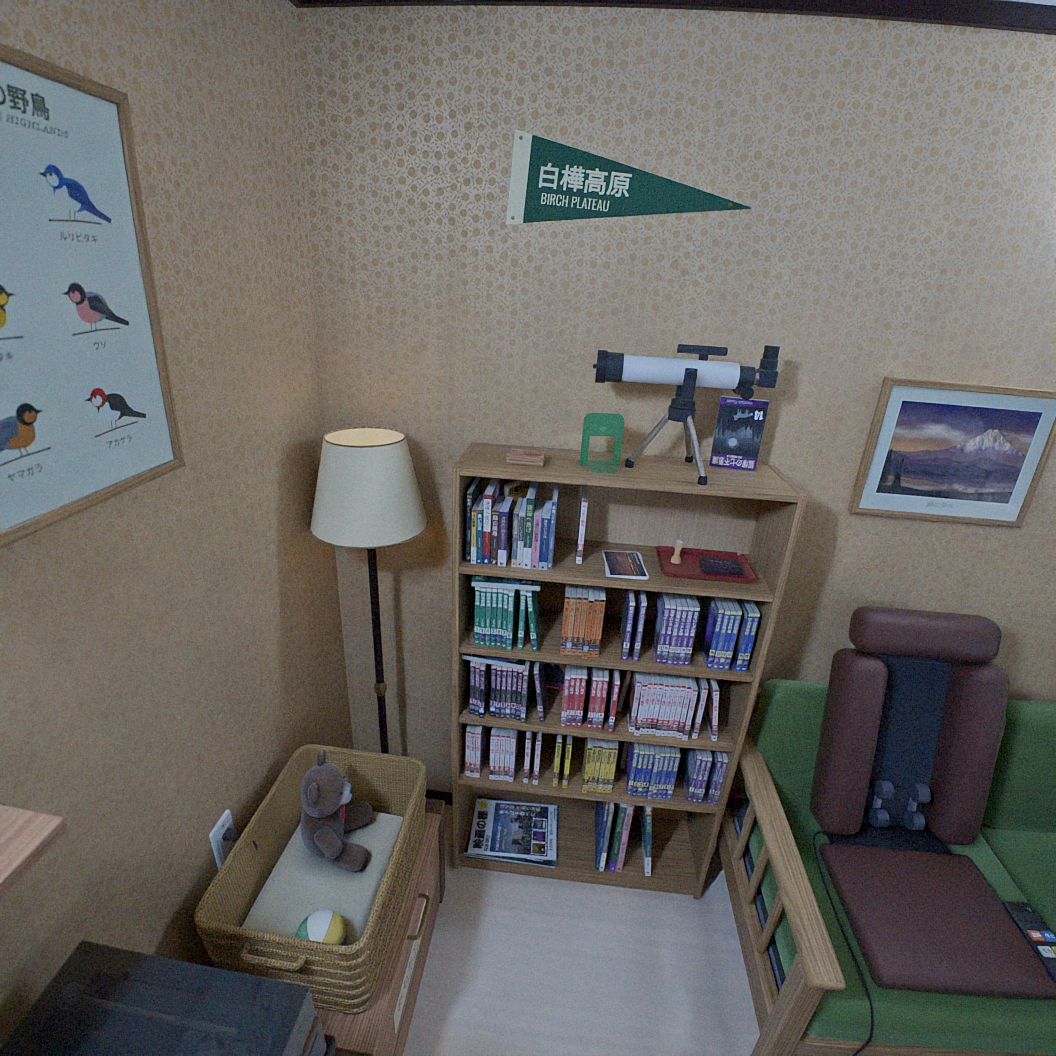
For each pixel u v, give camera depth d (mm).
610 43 1169
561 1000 1481
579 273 1350
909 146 1178
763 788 1484
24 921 729
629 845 1855
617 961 1581
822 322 1332
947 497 1440
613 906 1733
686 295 1343
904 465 1421
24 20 622
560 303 1380
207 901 1046
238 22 1012
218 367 1074
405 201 1329
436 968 1541
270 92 1143
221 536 1133
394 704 1914
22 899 725
